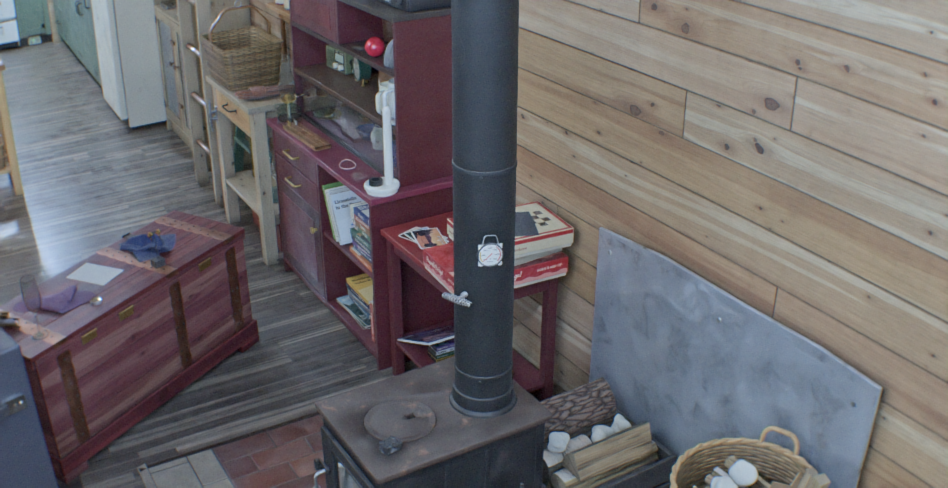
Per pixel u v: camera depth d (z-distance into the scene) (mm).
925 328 2082
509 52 2177
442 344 3609
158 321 3507
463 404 2581
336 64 4162
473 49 2157
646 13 2667
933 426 2114
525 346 3679
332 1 3750
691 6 2507
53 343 3069
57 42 8762
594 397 2986
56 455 3187
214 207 5311
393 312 3699
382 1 3494
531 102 3268
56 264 4702
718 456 2509
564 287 3355
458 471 2496
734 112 2465
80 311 3260
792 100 2283
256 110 4342
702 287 2671
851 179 2182
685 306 2752
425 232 3551
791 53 2251
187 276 3605
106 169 5840
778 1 2244
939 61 1906
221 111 4796
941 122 1931
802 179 2315
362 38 3837
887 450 2250
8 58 8329
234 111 4562
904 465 2211
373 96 3872
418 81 3471
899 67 1992
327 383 3796
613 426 2934
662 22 2619
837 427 2330
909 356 2138
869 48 2050
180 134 6298
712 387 2725
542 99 3208
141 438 3460
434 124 3575
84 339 3186
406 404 2624
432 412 2591
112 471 3284
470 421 2554
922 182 2009
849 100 2135
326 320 4229
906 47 1962
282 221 4506
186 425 3537
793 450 2422
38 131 6507
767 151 2396
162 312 3518
